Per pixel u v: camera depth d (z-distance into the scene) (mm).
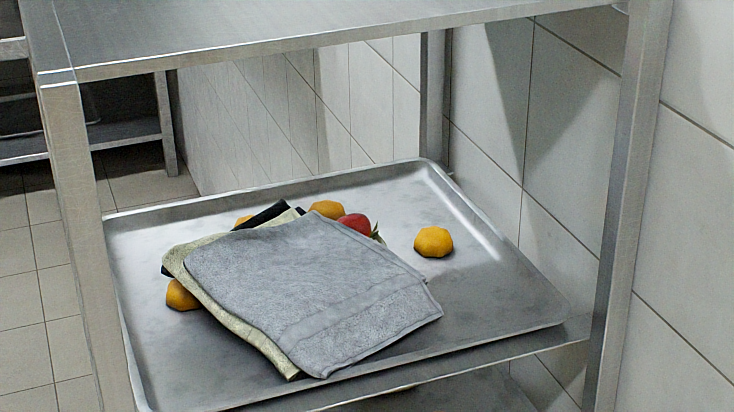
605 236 924
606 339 965
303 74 1940
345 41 740
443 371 949
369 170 1270
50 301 3031
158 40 720
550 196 1077
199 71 3096
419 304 993
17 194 3623
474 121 1226
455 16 764
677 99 832
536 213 1116
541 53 1035
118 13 774
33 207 3538
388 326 969
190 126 3505
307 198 1242
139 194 3608
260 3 790
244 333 952
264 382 937
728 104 772
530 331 1001
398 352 973
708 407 875
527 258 1082
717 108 785
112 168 3790
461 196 1203
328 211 1169
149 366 960
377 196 1244
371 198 1240
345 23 746
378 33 747
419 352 943
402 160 1288
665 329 915
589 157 984
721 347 840
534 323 980
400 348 978
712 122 795
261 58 2256
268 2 791
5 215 3491
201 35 728
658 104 847
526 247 1156
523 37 1065
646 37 808
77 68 678
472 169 1260
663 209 882
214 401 914
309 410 904
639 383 977
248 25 745
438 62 1257
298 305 942
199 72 3100
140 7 786
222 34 729
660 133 864
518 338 991
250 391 926
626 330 981
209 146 3194
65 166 681
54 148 672
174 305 1036
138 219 1183
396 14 762
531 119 1084
